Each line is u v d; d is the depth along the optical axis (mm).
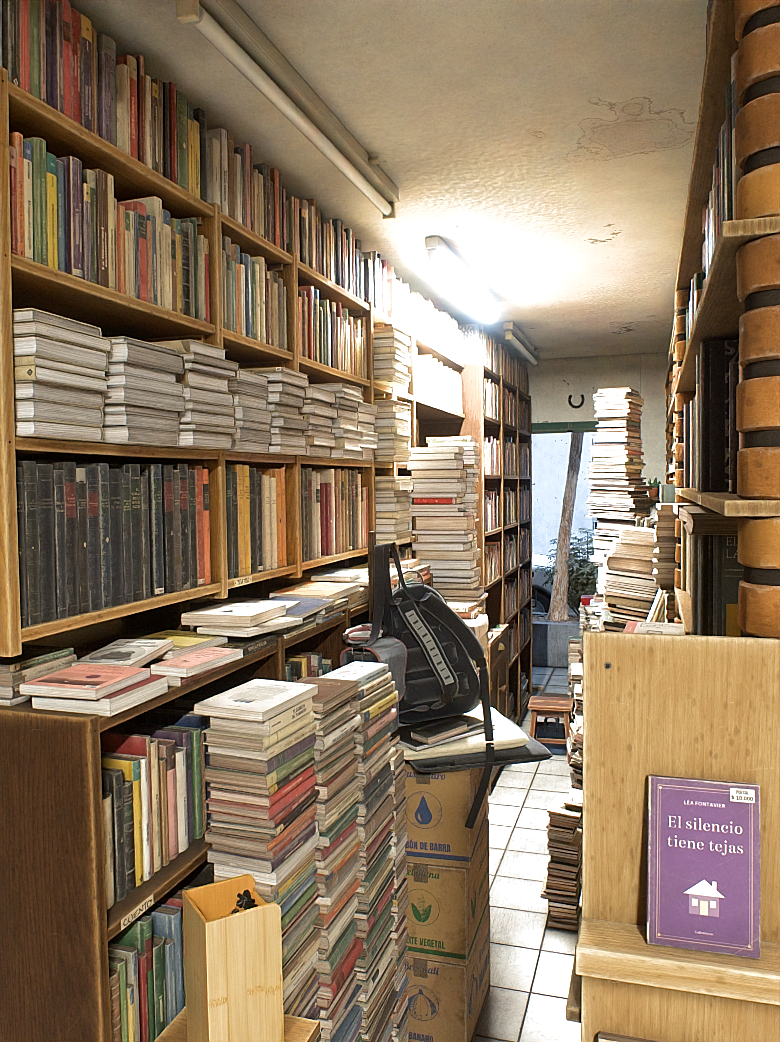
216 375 1890
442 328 4285
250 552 2229
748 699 973
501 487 5335
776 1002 885
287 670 2171
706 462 1655
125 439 1593
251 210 2220
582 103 2131
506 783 4981
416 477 3427
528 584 6612
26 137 1525
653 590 3618
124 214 1676
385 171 2593
